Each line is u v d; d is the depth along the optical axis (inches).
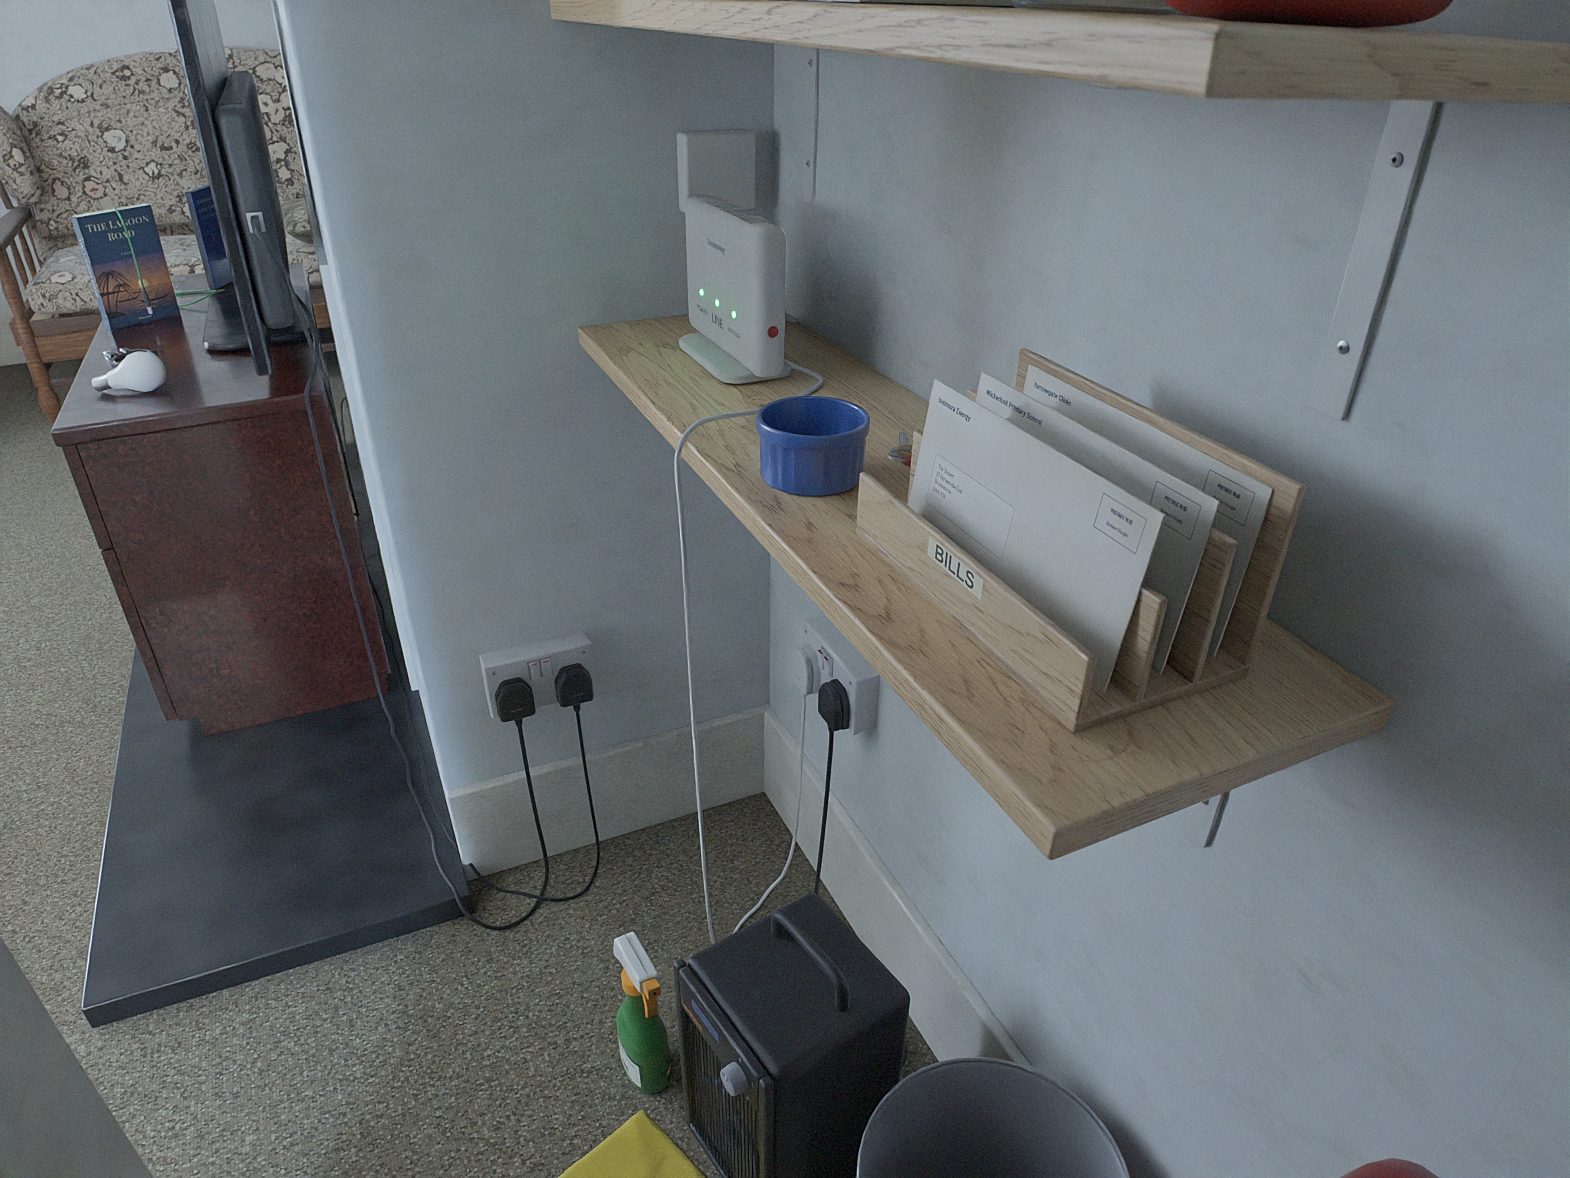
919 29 17.27
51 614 81.33
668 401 37.55
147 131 123.90
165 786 61.91
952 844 43.93
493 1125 45.45
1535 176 17.41
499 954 53.71
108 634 78.99
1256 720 21.71
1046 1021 39.68
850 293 41.84
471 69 38.74
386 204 39.80
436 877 56.22
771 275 36.25
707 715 60.57
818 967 39.44
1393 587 21.92
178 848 57.47
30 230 125.77
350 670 67.96
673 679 58.10
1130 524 20.74
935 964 46.65
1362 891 24.34
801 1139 38.45
